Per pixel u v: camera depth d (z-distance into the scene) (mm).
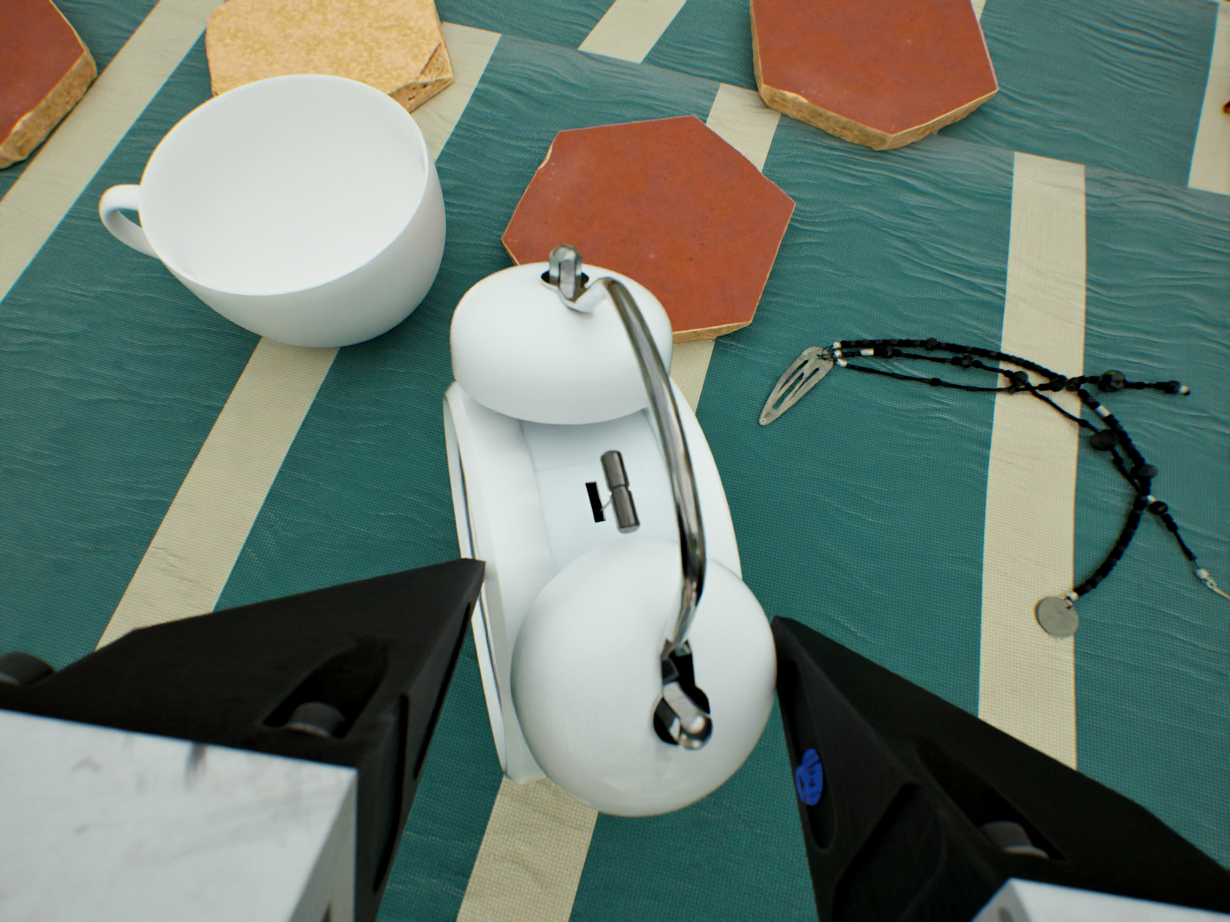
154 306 272
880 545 238
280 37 313
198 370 262
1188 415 258
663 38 337
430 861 199
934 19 322
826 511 242
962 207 295
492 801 205
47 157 302
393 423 254
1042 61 333
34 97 298
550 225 274
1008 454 251
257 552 235
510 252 268
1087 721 216
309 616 78
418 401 257
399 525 239
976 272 282
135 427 252
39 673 57
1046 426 256
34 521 238
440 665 84
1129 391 262
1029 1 349
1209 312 275
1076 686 220
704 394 260
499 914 194
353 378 261
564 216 275
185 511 240
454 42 331
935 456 251
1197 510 244
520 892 196
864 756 78
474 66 325
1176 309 276
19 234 285
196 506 241
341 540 237
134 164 301
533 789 207
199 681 59
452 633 89
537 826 203
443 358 265
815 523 240
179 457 248
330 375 261
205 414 254
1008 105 322
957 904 58
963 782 73
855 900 75
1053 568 235
